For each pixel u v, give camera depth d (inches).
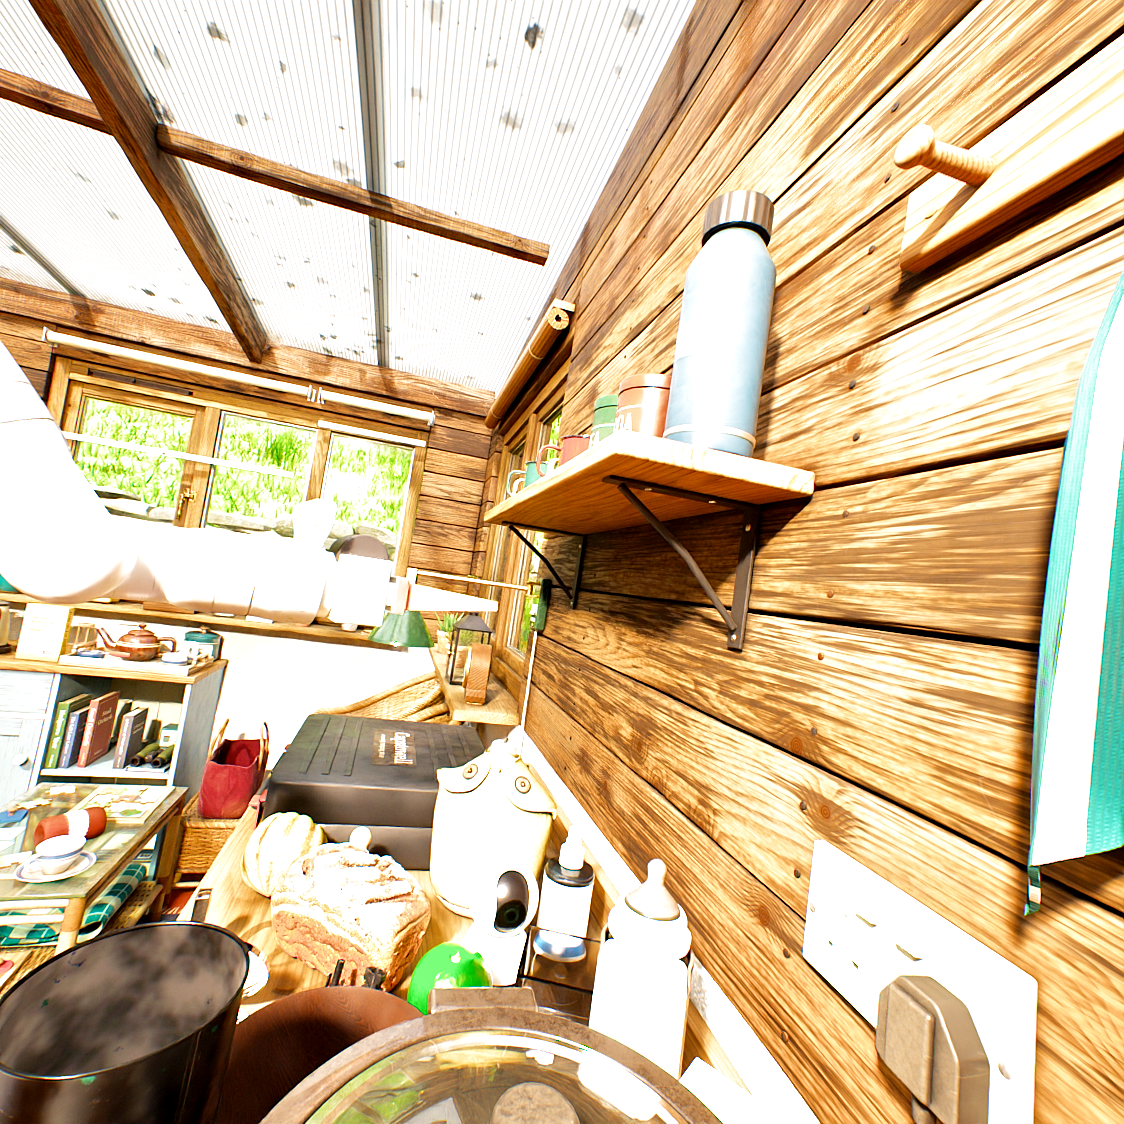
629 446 18.41
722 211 20.83
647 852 27.73
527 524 43.40
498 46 45.24
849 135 21.72
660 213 40.40
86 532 15.77
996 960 12.22
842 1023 15.98
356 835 28.69
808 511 20.44
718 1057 19.68
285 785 30.66
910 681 15.44
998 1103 11.89
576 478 23.20
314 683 104.92
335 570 20.09
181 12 46.72
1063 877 11.64
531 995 15.07
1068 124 13.23
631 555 35.56
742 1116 13.86
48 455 15.86
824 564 19.25
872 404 18.35
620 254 48.27
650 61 44.83
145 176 58.56
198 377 101.10
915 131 14.21
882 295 18.73
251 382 100.96
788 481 19.84
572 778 39.35
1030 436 13.52
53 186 70.01
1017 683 12.90
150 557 18.62
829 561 19.05
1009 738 12.88
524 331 88.44
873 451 18.00
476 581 52.81
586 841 35.11
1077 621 10.04
